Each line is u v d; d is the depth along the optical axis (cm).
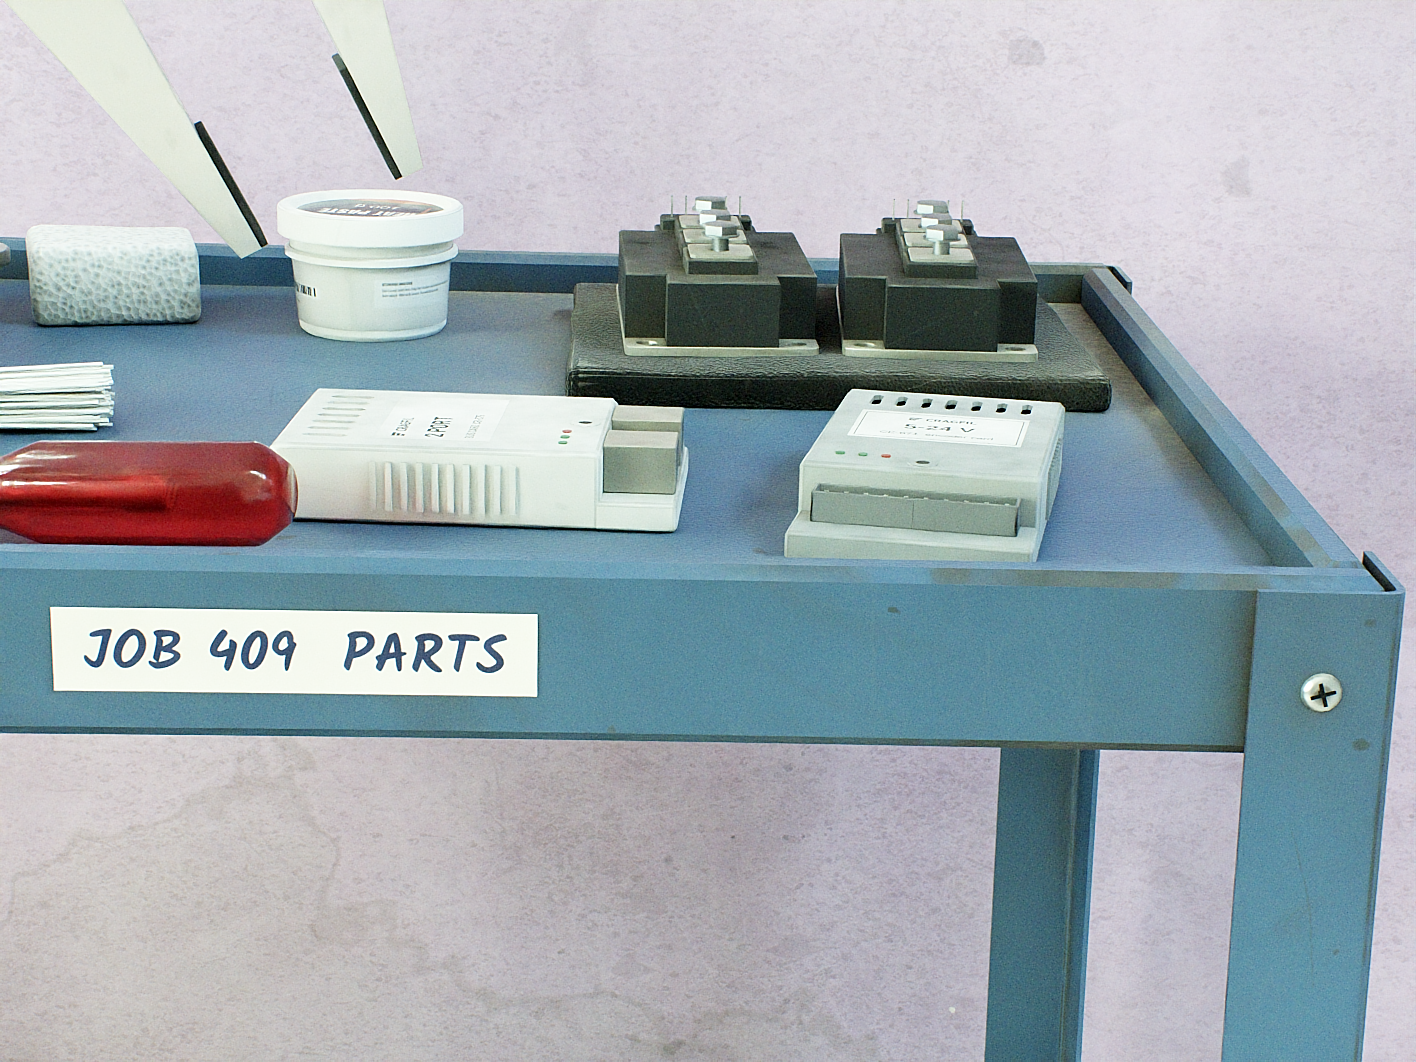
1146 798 111.6
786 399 79.1
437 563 58.8
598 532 66.1
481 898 112.6
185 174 61.9
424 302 87.6
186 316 89.0
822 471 65.3
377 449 65.7
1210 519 68.6
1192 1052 115.0
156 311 88.7
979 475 64.6
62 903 112.3
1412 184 104.3
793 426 77.4
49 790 110.9
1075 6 102.1
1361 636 58.9
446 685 59.4
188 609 58.8
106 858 111.8
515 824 111.6
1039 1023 106.5
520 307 93.5
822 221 104.4
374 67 62.1
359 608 58.9
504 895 112.5
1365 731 59.6
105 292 88.1
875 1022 114.5
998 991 106.1
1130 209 104.4
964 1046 114.9
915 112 103.2
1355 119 103.5
